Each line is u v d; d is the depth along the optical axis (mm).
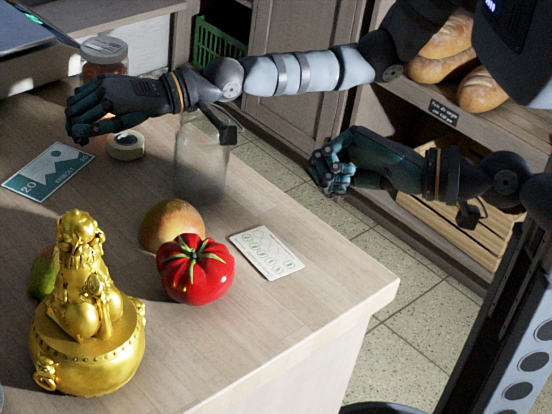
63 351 730
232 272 862
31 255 939
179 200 969
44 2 2686
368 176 862
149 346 830
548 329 1088
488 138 1984
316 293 908
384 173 846
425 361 2005
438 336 2081
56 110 1214
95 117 1003
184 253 865
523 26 807
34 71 1225
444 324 2120
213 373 803
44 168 1085
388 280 931
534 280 1065
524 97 823
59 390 760
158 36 3027
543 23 775
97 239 703
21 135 1152
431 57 2113
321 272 938
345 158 882
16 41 1189
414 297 2207
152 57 3066
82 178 1072
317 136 2538
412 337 2076
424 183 801
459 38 2120
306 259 957
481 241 2138
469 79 2072
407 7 1051
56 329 753
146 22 2951
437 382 1945
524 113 2092
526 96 820
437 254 2306
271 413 935
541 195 754
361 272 941
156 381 791
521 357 1124
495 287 1192
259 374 816
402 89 2178
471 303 2192
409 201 2343
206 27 2927
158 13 2693
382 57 1095
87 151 1126
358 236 2425
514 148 1925
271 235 989
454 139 2407
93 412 754
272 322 867
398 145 815
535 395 1187
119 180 1072
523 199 763
